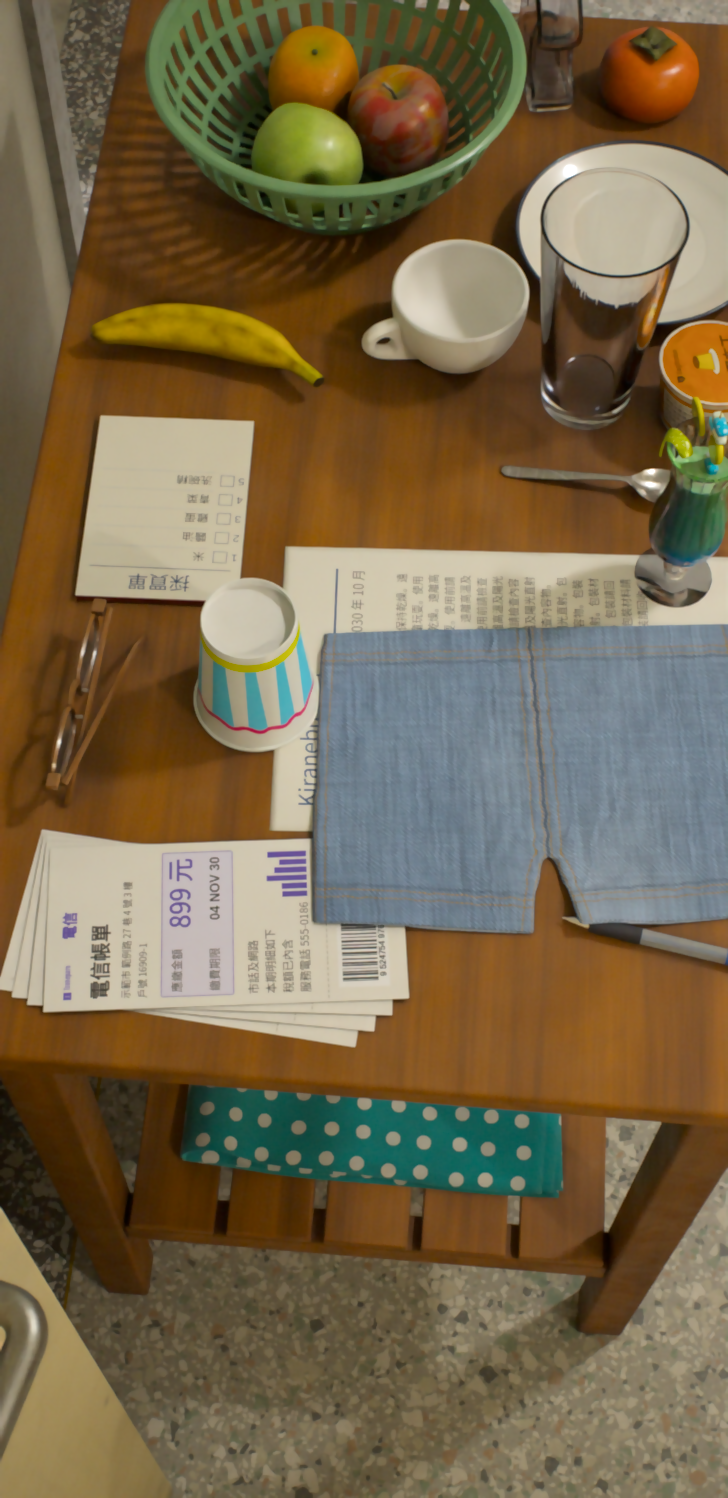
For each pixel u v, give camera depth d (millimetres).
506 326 1251
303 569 1223
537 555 1229
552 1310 1698
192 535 1231
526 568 1224
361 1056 1062
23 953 1091
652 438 1276
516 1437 1645
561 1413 1655
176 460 1261
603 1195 1507
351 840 1121
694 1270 1716
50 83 1693
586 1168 1518
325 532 1238
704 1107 1048
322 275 1348
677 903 1104
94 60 2487
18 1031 1069
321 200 1268
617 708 1169
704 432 1112
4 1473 958
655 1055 1062
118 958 1088
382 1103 1539
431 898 1104
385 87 1340
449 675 1181
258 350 1283
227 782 1147
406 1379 1669
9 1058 1063
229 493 1247
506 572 1223
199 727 1166
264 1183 1512
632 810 1134
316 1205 1745
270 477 1260
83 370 1305
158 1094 1548
